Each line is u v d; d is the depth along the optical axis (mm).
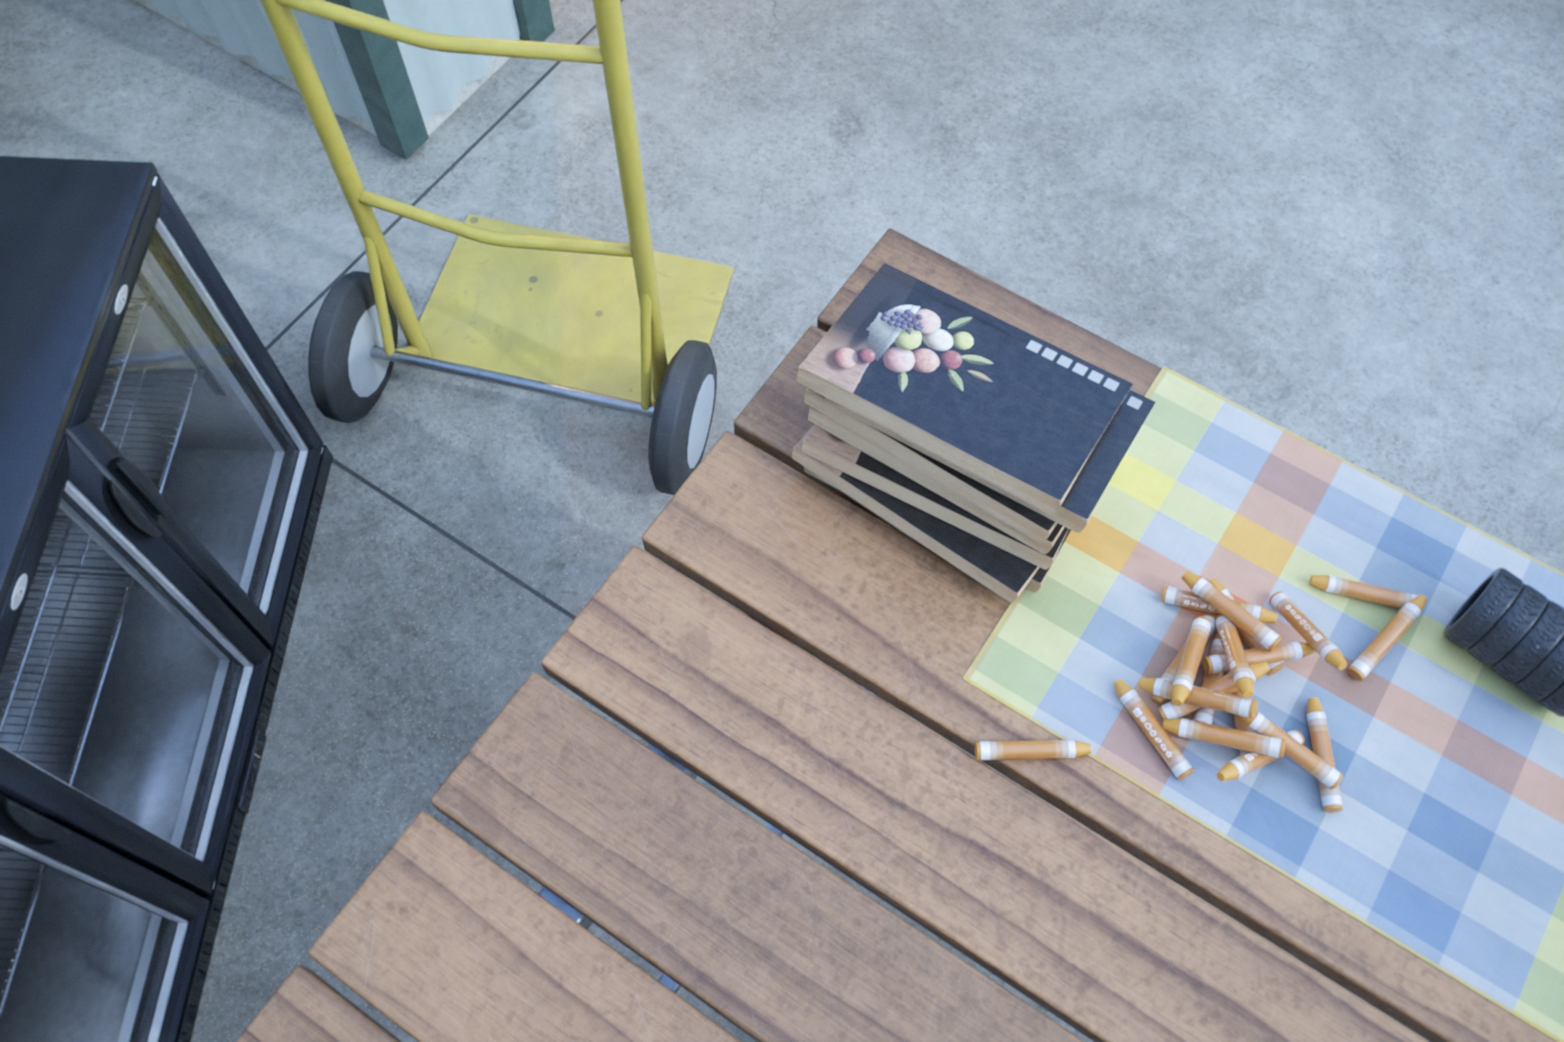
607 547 1720
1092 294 1903
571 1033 739
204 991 1471
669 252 1938
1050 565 822
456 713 1617
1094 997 747
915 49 2122
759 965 755
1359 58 2113
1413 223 1961
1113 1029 739
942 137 2038
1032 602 857
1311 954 759
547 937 762
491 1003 746
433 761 1590
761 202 1980
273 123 2052
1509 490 1756
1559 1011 743
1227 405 924
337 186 1995
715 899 772
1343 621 850
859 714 823
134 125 2051
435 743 1600
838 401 802
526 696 829
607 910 769
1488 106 2066
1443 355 1854
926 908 770
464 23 1957
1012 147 2029
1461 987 749
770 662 839
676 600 858
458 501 1751
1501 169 2008
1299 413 1811
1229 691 804
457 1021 742
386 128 1948
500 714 824
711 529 882
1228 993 748
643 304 1568
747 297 1901
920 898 772
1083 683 831
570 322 1872
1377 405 1817
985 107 2066
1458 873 778
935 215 1968
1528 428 1800
